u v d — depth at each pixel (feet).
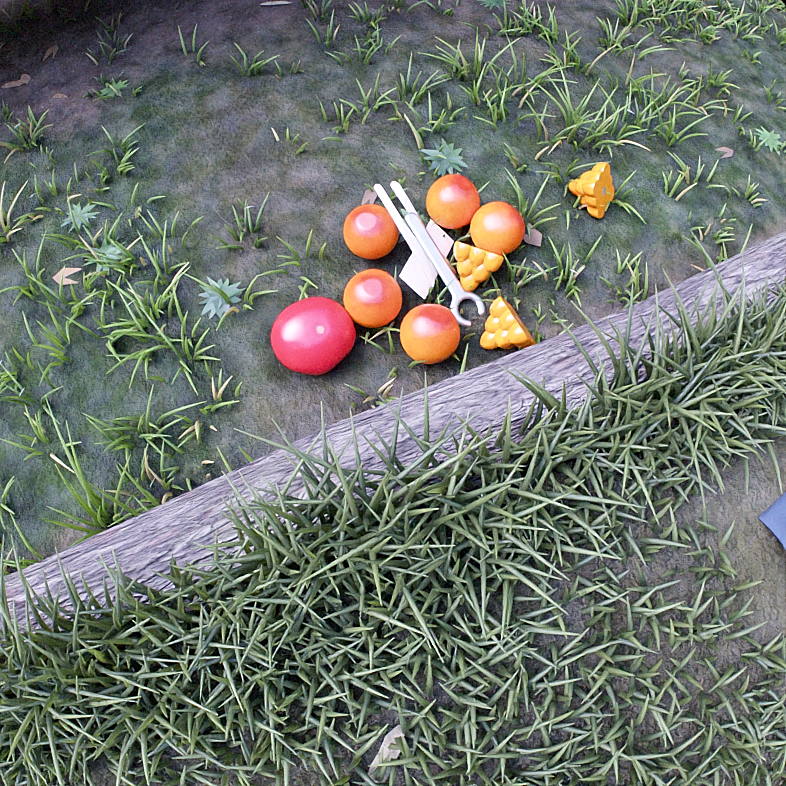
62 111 3.142
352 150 2.983
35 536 2.349
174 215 2.858
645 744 1.034
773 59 3.412
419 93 3.015
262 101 3.113
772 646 1.110
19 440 2.488
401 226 2.609
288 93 3.131
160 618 1.100
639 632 1.143
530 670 1.124
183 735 0.961
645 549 1.180
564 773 1.052
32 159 3.019
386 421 1.378
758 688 1.089
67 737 0.981
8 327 2.670
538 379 1.401
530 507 1.183
